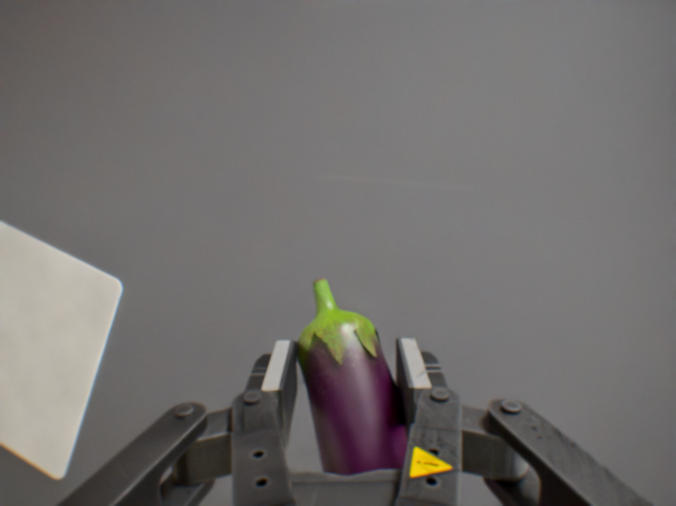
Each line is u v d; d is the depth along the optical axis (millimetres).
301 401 430
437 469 98
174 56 443
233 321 443
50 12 478
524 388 377
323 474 107
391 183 395
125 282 474
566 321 365
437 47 379
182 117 445
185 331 458
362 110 398
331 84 404
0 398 526
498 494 126
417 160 388
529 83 362
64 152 484
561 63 355
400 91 389
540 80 360
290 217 422
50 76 483
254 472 99
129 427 483
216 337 449
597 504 94
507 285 375
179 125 446
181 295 457
